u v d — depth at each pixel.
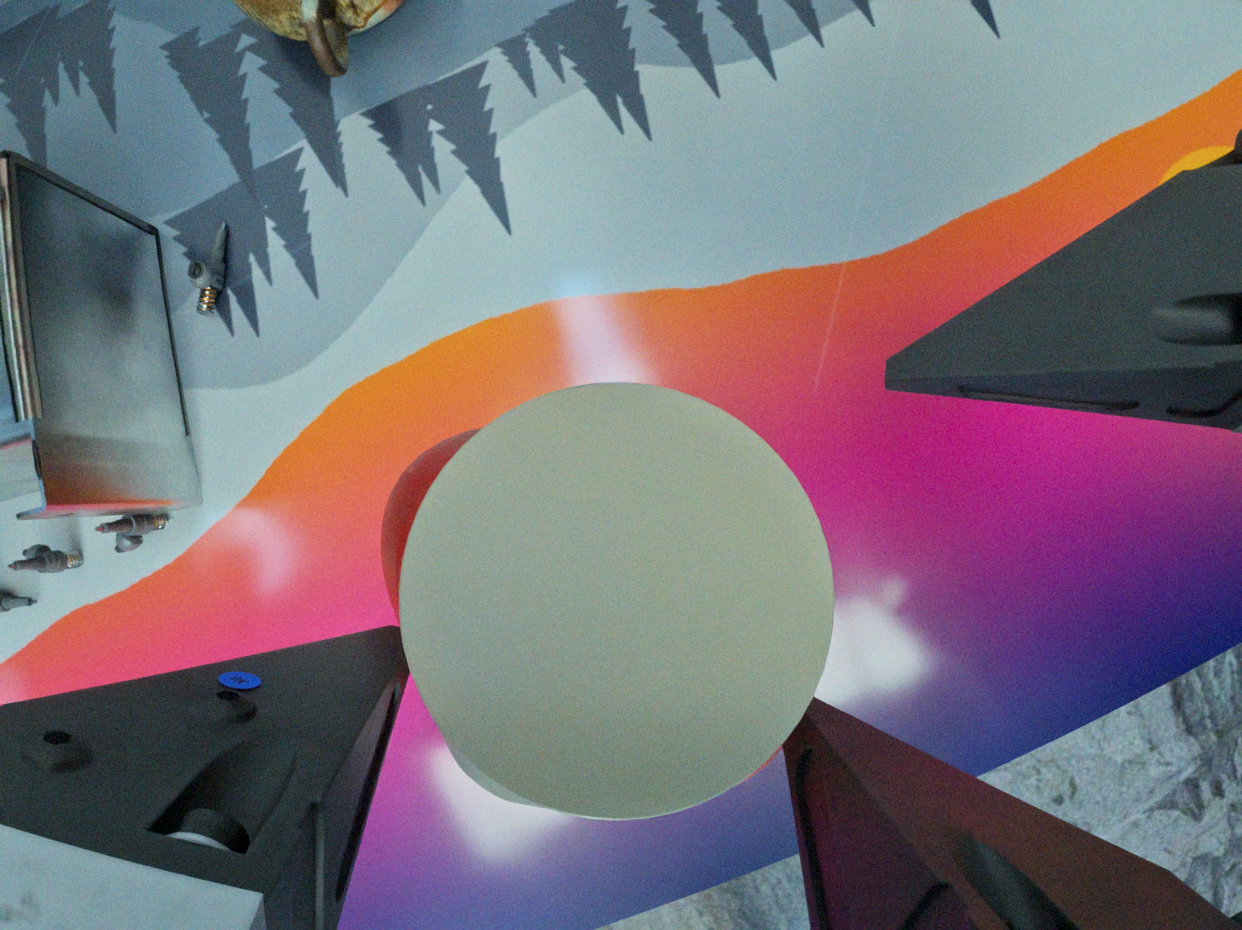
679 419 0.095
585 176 0.385
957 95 0.382
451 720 0.086
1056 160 0.380
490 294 0.385
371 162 0.388
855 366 0.380
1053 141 0.380
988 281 0.379
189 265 0.362
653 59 0.386
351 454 0.384
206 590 0.385
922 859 0.072
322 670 0.090
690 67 0.385
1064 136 0.380
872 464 0.378
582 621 0.089
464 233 0.386
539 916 0.377
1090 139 0.379
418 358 0.385
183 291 0.389
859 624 0.377
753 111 0.384
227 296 0.388
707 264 0.382
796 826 0.104
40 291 0.288
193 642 0.384
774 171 0.383
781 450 0.380
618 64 0.386
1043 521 0.376
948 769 0.097
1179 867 0.370
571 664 0.088
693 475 0.094
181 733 0.067
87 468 0.299
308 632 0.383
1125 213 0.110
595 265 0.384
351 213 0.387
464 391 0.384
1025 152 0.380
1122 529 0.374
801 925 0.374
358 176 0.388
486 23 0.388
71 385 0.298
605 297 0.383
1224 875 0.369
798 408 0.380
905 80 0.382
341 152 0.388
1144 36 0.380
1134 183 0.378
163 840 0.051
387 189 0.387
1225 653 0.372
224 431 0.386
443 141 0.387
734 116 0.384
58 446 0.284
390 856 0.379
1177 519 0.374
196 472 0.385
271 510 0.385
